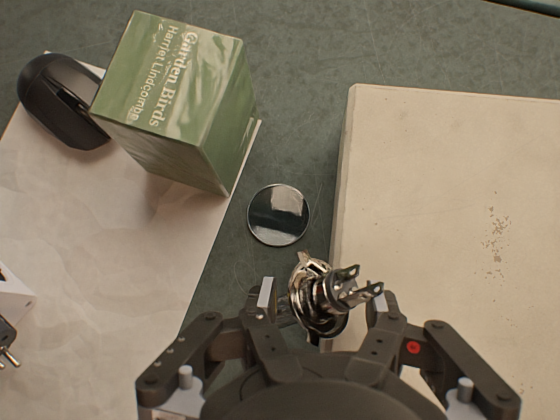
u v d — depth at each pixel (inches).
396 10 17.40
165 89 12.09
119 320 15.48
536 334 11.02
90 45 17.72
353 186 11.99
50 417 14.94
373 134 12.26
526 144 12.00
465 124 12.20
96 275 15.84
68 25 17.95
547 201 11.67
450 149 12.07
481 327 11.12
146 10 17.92
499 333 11.07
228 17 17.68
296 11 17.59
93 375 15.15
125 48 12.41
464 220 11.67
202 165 13.12
